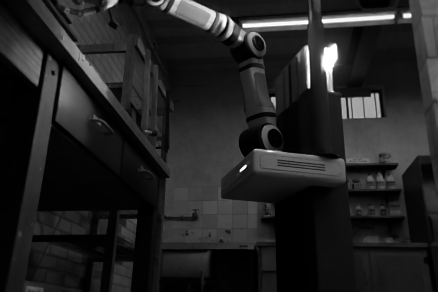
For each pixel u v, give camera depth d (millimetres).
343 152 1534
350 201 4915
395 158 5021
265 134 1570
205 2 4468
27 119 1130
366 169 4986
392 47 5133
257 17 4077
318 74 1535
